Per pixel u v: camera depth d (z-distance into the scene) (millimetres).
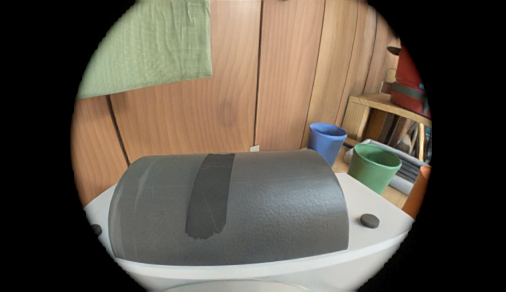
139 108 188
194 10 106
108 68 89
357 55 444
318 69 359
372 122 730
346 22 353
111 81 94
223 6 194
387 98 548
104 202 56
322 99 417
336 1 305
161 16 100
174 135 229
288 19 259
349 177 79
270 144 365
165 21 103
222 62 227
